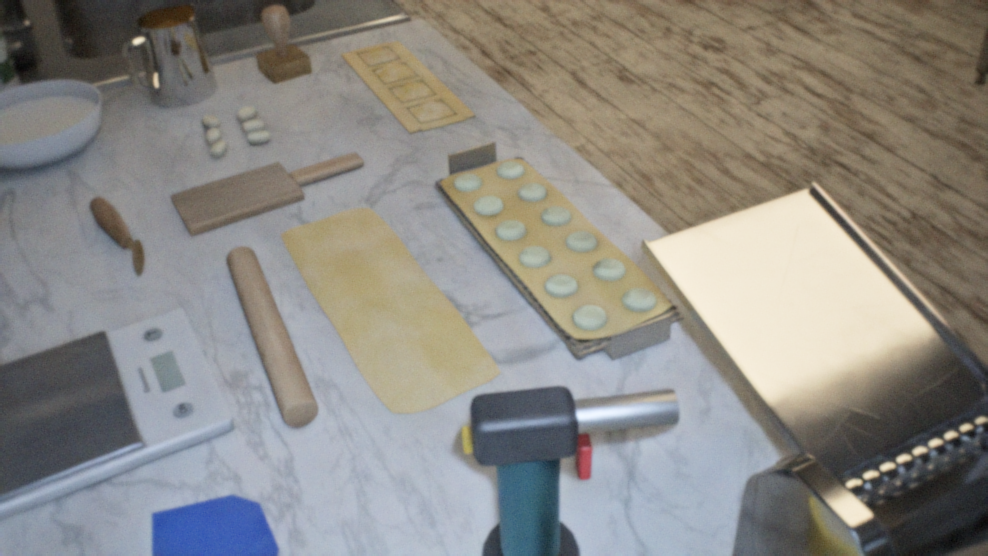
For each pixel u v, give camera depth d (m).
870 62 3.299
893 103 3.050
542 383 0.793
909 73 3.220
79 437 0.733
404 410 0.772
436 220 0.996
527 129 1.146
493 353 0.825
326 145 1.135
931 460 0.561
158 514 0.694
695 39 3.508
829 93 3.122
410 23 1.427
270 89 1.265
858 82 3.179
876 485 0.544
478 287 0.901
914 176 2.692
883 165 2.746
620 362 0.810
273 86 1.272
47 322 0.885
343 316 0.872
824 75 3.230
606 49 3.465
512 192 1.002
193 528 0.683
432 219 0.997
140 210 1.036
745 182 2.700
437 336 0.844
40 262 0.964
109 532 0.685
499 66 3.384
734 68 3.298
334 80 1.278
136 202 1.050
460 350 0.827
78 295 0.916
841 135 2.895
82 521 0.694
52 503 0.709
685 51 3.426
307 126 1.176
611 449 0.731
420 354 0.825
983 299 2.242
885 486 0.549
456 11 3.818
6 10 1.455
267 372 0.789
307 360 0.828
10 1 1.451
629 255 0.932
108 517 0.696
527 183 1.015
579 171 1.063
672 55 3.402
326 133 1.159
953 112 2.988
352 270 0.928
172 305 0.898
